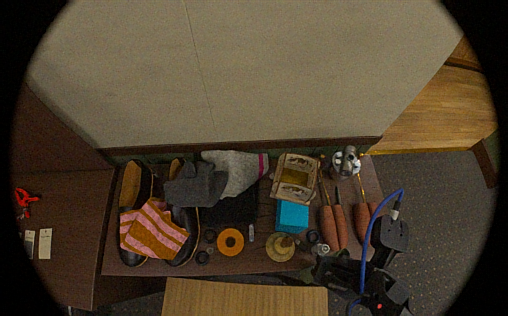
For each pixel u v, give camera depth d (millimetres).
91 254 574
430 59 404
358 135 672
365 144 713
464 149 1834
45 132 487
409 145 1838
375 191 684
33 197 623
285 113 552
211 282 598
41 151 565
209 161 695
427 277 1333
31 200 631
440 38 355
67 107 465
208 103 502
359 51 391
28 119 432
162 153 683
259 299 580
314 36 362
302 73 437
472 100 2170
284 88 473
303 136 658
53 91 414
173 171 648
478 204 1579
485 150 1674
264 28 345
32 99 380
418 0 291
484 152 1688
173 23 324
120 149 643
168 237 540
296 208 538
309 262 584
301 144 687
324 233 600
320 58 405
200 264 567
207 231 608
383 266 271
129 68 393
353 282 303
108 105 477
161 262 575
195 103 498
